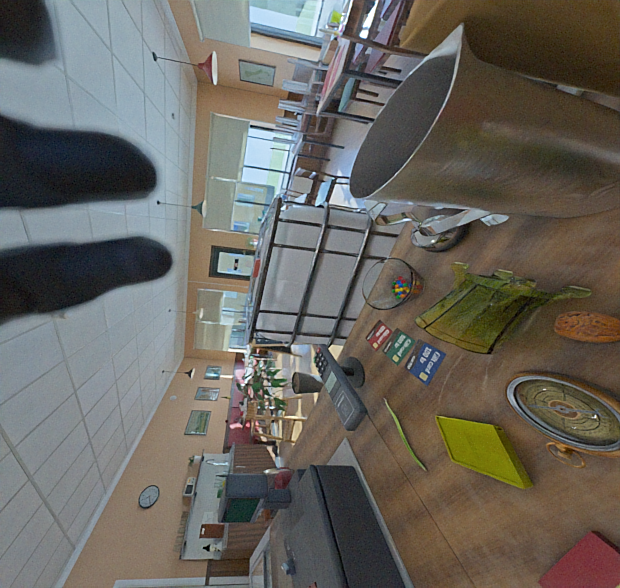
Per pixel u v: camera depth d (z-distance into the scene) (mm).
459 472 280
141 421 4174
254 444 3895
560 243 227
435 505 302
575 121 142
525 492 220
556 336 218
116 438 3236
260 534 2756
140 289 3141
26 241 1415
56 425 1975
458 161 153
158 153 2948
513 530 223
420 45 150
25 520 1818
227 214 4726
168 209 3629
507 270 268
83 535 2785
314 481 437
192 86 3694
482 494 253
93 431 2592
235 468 3469
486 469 244
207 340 6388
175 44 2875
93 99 1736
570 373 205
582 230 213
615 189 175
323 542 364
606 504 174
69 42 1461
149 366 4068
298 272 975
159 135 2887
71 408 2134
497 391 257
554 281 226
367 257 954
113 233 2294
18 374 1525
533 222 252
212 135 4051
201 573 2634
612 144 151
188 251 5106
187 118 3738
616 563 162
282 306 1026
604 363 187
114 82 1923
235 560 2772
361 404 399
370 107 2658
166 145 3139
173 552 2771
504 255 274
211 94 3797
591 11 121
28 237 1421
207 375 6040
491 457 241
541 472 211
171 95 3018
